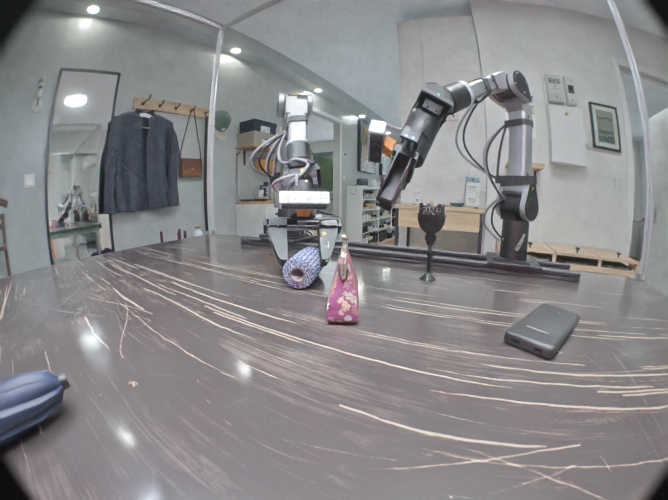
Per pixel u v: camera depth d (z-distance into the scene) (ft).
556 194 4.740
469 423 0.556
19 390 0.277
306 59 8.811
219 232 7.871
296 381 0.757
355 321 1.126
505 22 4.293
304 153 2.003
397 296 1.461
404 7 5.353
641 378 0.484
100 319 0.986
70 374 0.567
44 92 2.652
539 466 0.368
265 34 6.774
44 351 0.619
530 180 1.669
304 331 1.073
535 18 3.873
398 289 1.572
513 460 0.410
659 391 0.381
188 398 0.627
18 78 1.913
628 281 1.466
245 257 2.344
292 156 1.991
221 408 0.612
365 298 1.437
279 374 0.787
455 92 1.440
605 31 2.940
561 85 3.959
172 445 0.454
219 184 7.646
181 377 0.713
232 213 8.245
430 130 1.382
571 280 1.585
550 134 4.354
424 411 0.621
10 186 2.492
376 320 1.177
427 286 1.617
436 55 5.395
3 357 0.453
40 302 1.008
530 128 1.686
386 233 18.274
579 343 0.815
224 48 6.514
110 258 2.203
